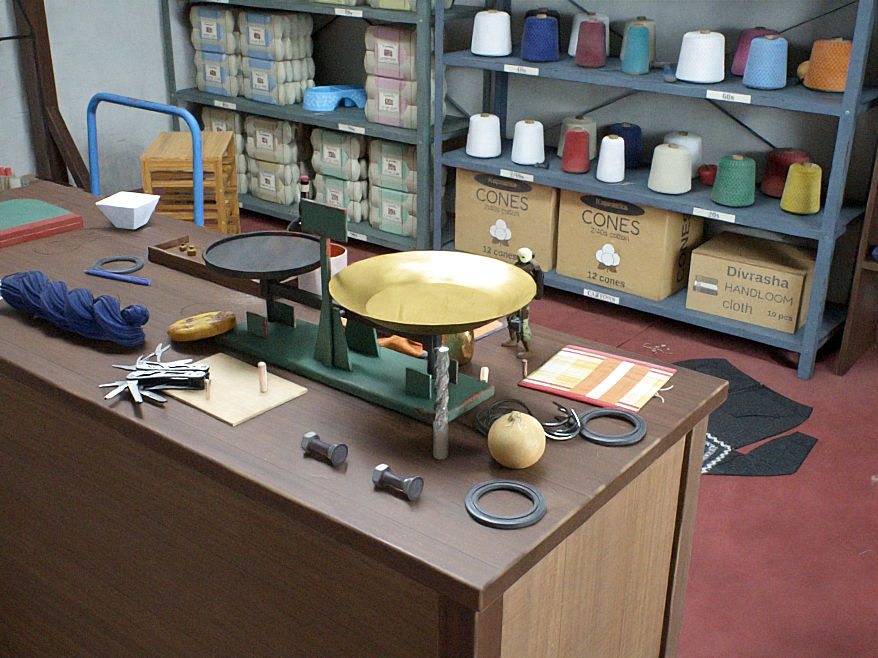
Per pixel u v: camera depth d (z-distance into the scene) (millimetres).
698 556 2536
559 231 3976
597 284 3938
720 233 3838
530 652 1163
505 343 1492
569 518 1094
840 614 2338
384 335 1499
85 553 1533
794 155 3554
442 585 1007
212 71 4956
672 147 3625
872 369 3548
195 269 1749
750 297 3572
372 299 1308
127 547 1445
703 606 2358
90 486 1457
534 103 4340
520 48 4188
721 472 2892
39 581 1667
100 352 1461
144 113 5040
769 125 3749
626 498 1276
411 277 1367
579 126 4023
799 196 3404
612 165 3755
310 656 1244
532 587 1123
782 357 3631
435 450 1195
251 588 1278
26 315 1583
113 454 1388
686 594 2398
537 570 1122
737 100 3312
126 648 1547
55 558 1603
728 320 3628
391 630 1128
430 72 4083
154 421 1274
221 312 1530
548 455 1209
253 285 1665
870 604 2372
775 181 3592
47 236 1940
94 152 3056
